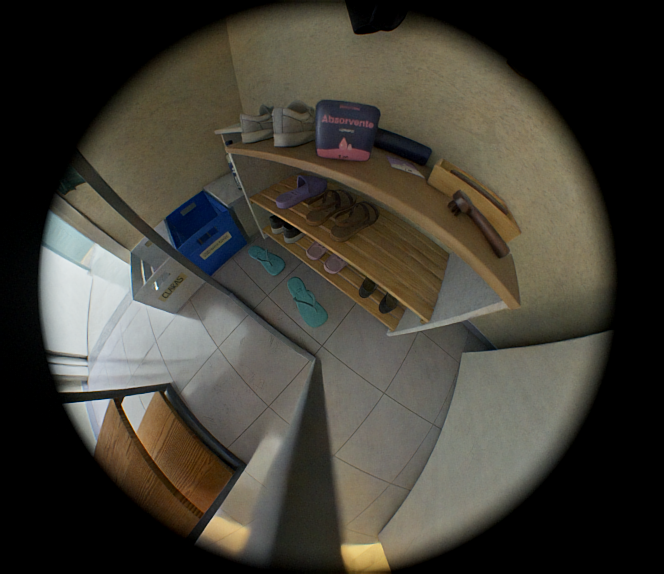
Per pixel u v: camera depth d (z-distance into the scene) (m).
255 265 0.620
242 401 0.384
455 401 0.378
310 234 0.383
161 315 0.468
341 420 0.386
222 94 0.265
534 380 0.144
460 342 0.518
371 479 0.272
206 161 0.471
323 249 0.572
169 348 0.414
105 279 0.481
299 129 0.205
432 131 0.198
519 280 0.251
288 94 0.274
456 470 0.175
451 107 0.127
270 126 0.251
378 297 0.517
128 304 0.451
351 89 0.202
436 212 0.153
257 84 0.256
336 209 0.416
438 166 0.160
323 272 0.546
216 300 0.535
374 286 0.520
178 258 0.265
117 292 0.464
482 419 0.231
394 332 0.463
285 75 0.209
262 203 0.441
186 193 0.497
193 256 0.447
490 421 0.202
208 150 0.438
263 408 0.383
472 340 0.522
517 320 0.309
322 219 0.385
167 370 0.372
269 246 0.670
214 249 0.520
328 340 0.508
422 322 0.316
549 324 0.192
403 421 0.381
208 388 0.382
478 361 0.381
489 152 0.144
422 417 0.383
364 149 0.175
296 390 0.424
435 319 0.280
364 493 0.240
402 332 0.421
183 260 0.282
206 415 0.333
